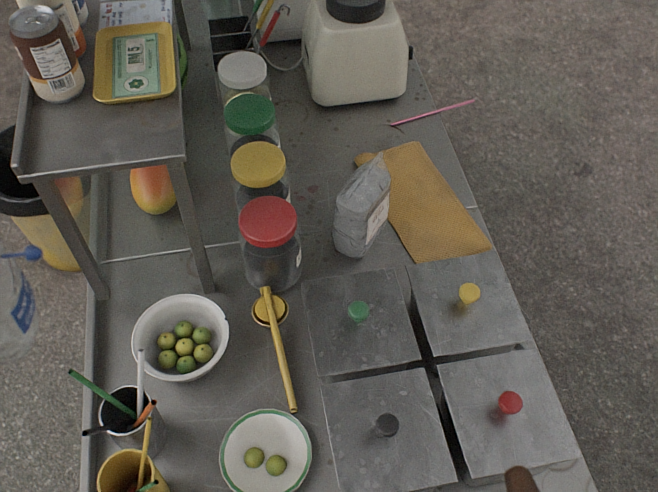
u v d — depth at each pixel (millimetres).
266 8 1317
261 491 896
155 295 1098
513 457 836
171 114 844
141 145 810
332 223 1192
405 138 1323
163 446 938
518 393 888
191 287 1108
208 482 915
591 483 916
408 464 830
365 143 1315
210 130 1335
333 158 1289
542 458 835
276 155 1081
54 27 778
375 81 1329
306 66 1385
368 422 862
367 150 1303
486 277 1000
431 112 1360
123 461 849
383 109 1375
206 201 1222
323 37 1252
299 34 1489
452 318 957
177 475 921
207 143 1313
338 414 869
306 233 1183
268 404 984
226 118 1135
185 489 909
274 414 959
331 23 1254
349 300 975
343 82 1316
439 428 858
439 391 998
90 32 946
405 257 1147
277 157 1079
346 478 819
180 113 845
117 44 922
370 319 955
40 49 777
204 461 933
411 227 1182
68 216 887
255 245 992
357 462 831
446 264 1014
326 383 962
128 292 1102
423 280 996
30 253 490
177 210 1209
